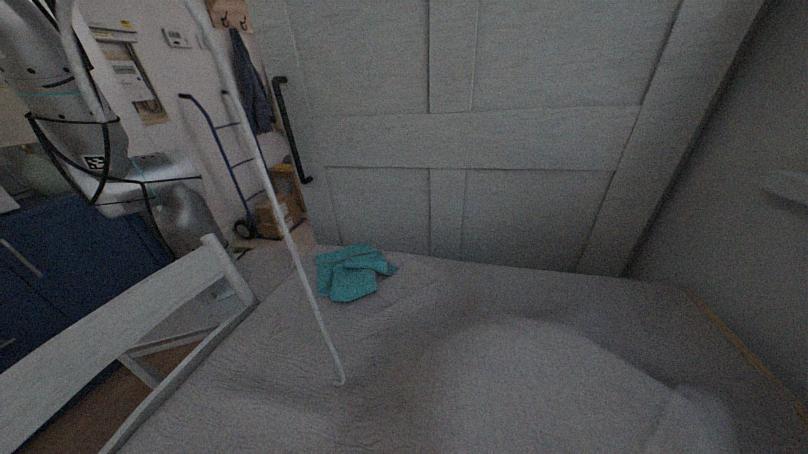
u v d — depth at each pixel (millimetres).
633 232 647
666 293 483
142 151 1149
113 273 1184
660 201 650
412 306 501
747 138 462
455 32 530
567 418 243
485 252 809
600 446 223
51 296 1005
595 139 564
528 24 501
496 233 763
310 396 365
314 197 863
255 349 444
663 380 313
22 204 990
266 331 475
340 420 330
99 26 1260
